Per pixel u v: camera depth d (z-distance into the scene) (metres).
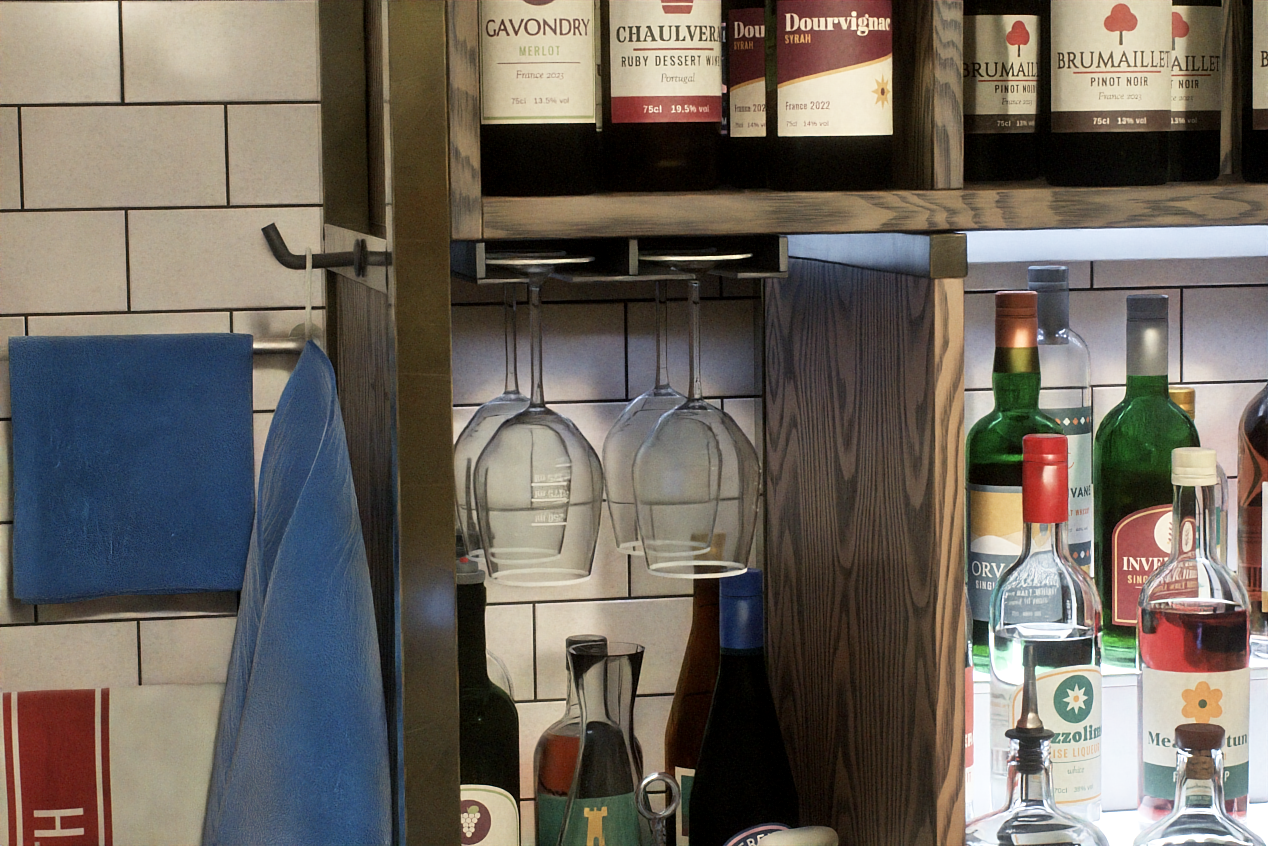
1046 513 2.128
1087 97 1.932
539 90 1.858
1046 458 2.124
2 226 2.254
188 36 2.268
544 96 1.859
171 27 2.265
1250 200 1.929
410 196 1.821
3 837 2.223
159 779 2.243
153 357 2.212
